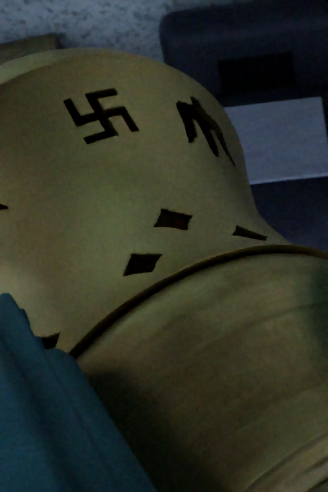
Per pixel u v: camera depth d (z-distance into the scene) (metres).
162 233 0.150
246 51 0.358
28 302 0.153
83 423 0.090
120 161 0.164
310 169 0.317
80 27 0.373
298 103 0.334
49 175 0.162
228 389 0.124
